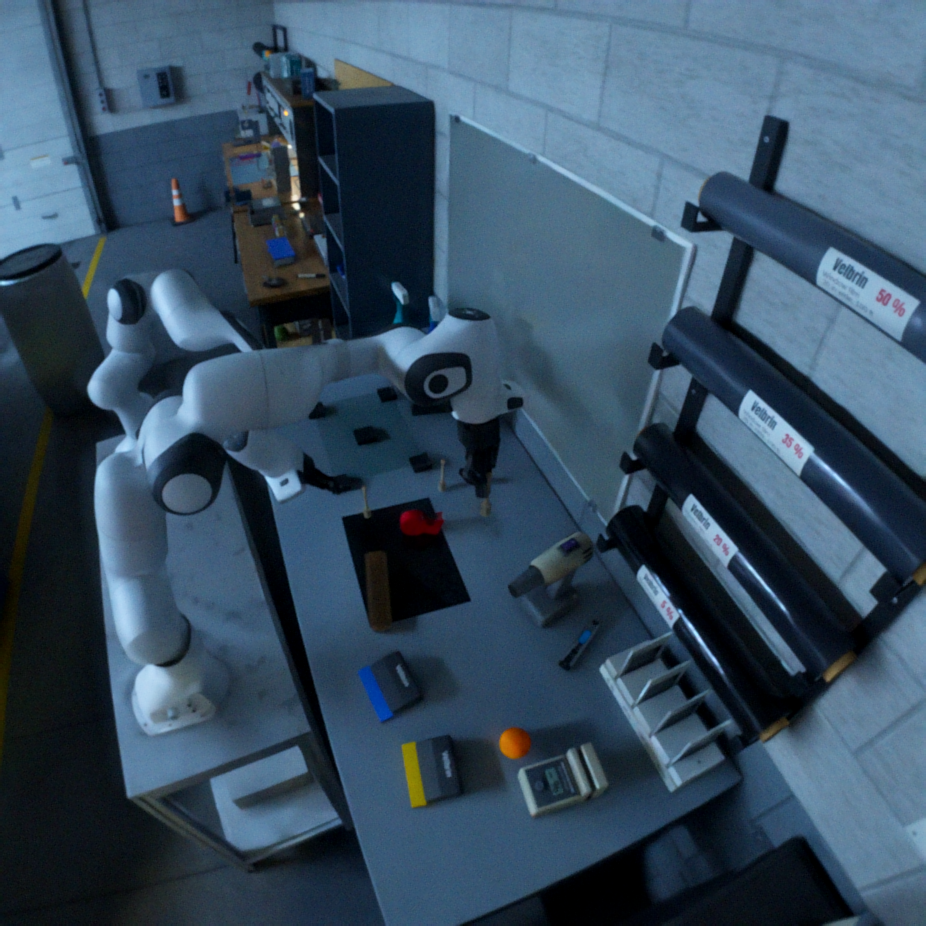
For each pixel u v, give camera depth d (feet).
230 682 3.832
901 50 1.533
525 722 3.687
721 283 2.694
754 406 2.292
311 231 9.402
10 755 5.735
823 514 2.468
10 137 14.619
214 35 15.526
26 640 6.925
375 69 7.334
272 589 7.852
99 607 7.434
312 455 5.540
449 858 3.035
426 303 7.309
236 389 2.434
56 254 8.969
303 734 3.607
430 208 6.482
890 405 2.015
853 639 2.183
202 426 2.446
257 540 8.476
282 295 7.977
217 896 4.947
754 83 2.189
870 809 2.356
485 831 3.157
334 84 9.473
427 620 4.264
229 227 17.716
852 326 2.106
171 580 4.438
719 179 2.212
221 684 3.726
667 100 2.727
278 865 5.249
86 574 7.828
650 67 2.756
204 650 3.553
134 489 2.483
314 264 8.680
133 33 14.500
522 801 3.295
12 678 6.485
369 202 6.166
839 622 2.250
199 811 5.588
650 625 4.181
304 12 11.225
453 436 5.785
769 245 2.024
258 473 9.509
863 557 2.279
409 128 5.773
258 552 8.313
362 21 7.367
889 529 1.768
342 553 4.699
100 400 4.391
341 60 9.018
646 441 3.169
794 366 2.459
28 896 4.619
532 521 4.999
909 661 2.094
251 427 2.577
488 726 3.665
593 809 3.248
